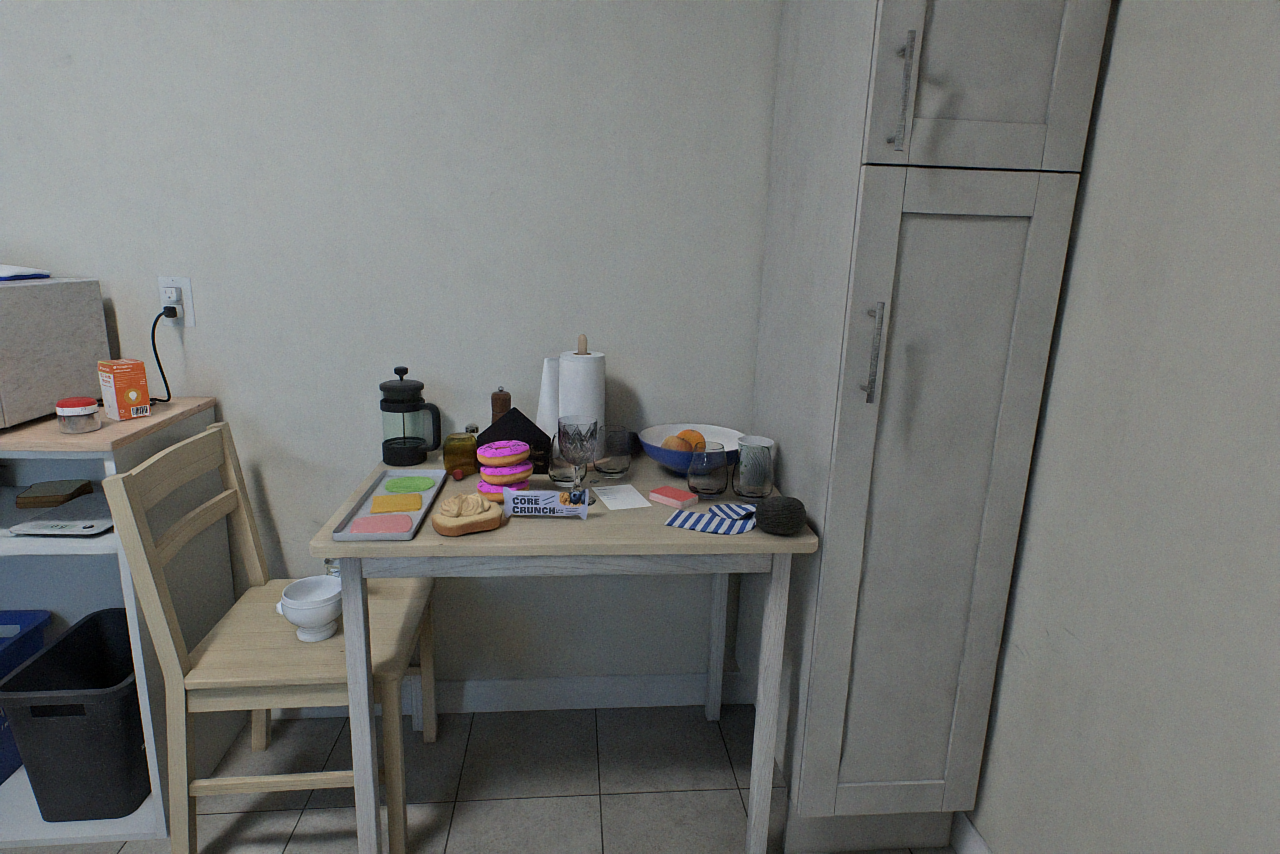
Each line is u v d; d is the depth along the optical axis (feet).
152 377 5.552
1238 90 3.075
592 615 6.392
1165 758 3.410
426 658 5.873
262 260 5.425
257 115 5.191
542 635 6.391
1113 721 3.728
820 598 4.384
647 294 5.760
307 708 6.301
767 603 4.512
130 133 5.143
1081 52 3.748
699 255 5.726
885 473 4.241
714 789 5.651
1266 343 2.936
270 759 5.821
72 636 5.489
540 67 5.291
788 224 5.081
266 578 5.614
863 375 4.055
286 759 5.826
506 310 5.684
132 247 5.320
